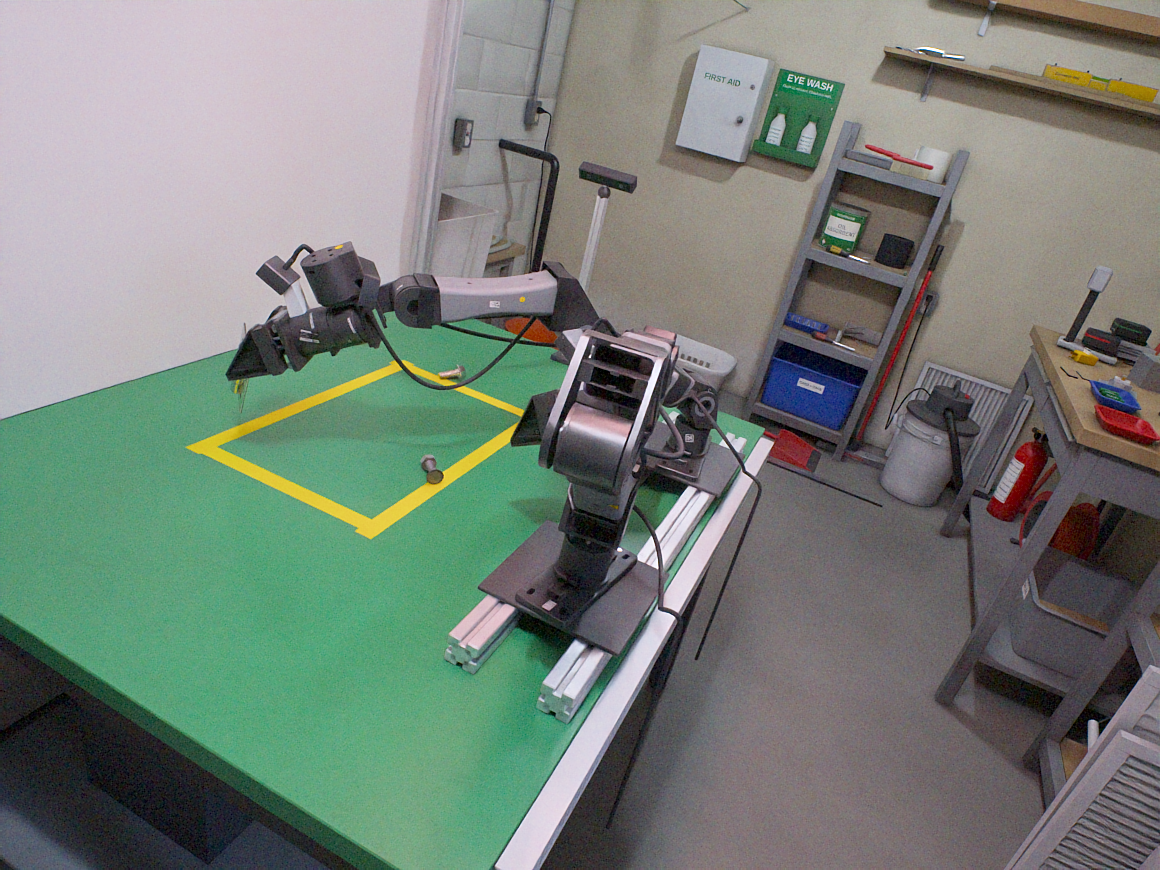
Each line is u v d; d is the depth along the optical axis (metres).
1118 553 2.801
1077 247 3.178
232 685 0.765
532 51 3.499
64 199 1.041
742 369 3.962
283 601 0.885
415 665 0.844
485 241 2.614
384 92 1.547
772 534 2.814
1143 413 2.000
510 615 0.894
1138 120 2.950
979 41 3.075
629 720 1.864
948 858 1.704
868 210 3.461
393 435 1.283
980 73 2.945
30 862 1.063
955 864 1.693
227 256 1.339
